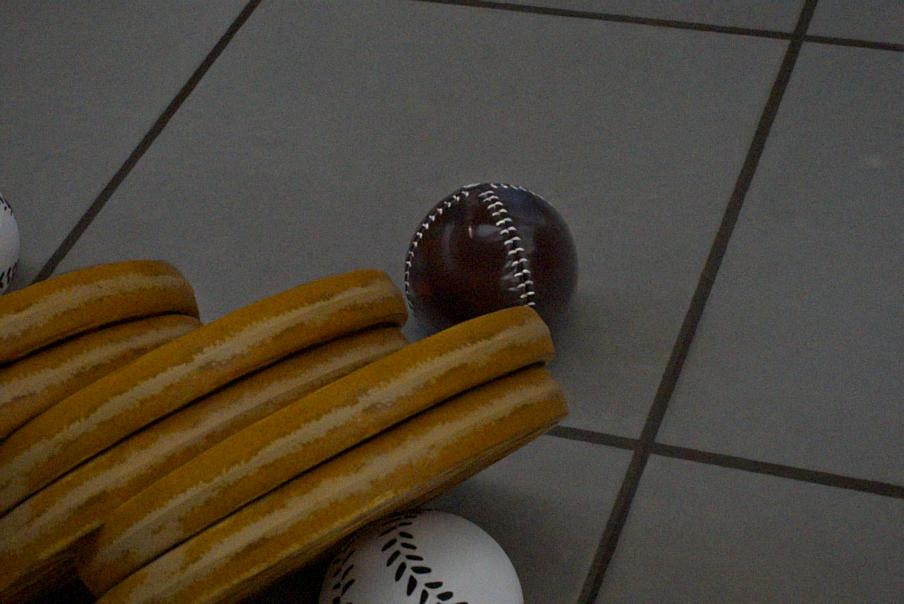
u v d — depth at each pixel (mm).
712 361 766
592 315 795
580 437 740
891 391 742
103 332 592
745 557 684
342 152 904
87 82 974
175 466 561
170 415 566
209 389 564
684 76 924
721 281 803
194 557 546
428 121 916
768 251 816
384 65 958
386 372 546
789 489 708
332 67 962
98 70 982
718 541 692
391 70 954
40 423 564
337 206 871
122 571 565
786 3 966
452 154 894
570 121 905
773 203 841
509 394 577
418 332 798
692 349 773
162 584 552
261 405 570
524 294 734
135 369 560
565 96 921
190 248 858
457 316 740
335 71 959
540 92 926
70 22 1022
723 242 823
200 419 564
